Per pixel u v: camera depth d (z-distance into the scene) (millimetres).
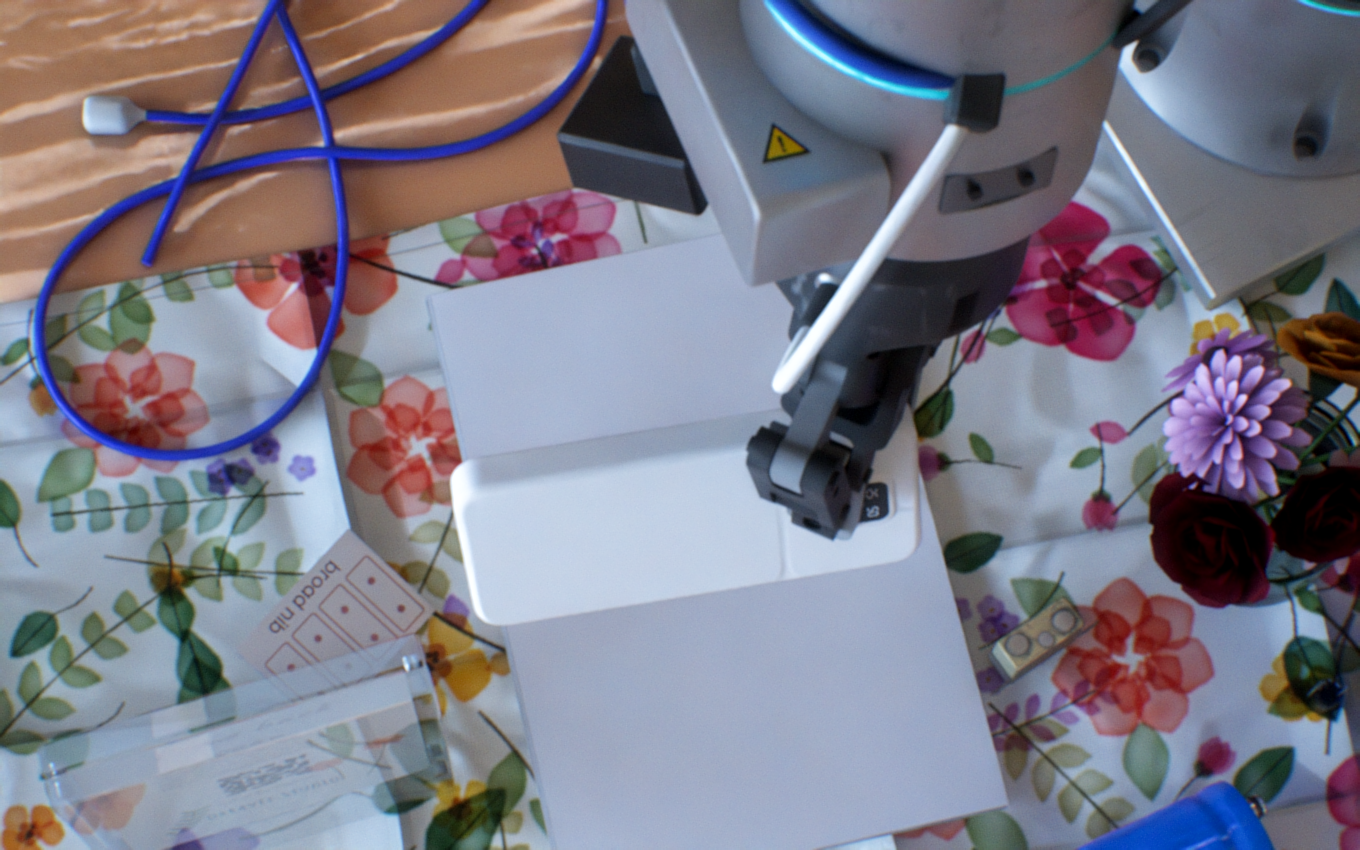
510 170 1293
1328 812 1224
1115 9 775
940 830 1219
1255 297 1283
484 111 1300
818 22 766
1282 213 1274
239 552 1244
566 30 1311
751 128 800
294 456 1255
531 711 1224
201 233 1282
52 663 1230
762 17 796
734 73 809
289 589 1240
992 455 1262
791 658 1232
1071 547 1252
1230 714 1234
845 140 799
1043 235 1288
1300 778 1228
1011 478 1259
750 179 792
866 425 945
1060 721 1232
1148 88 1278
